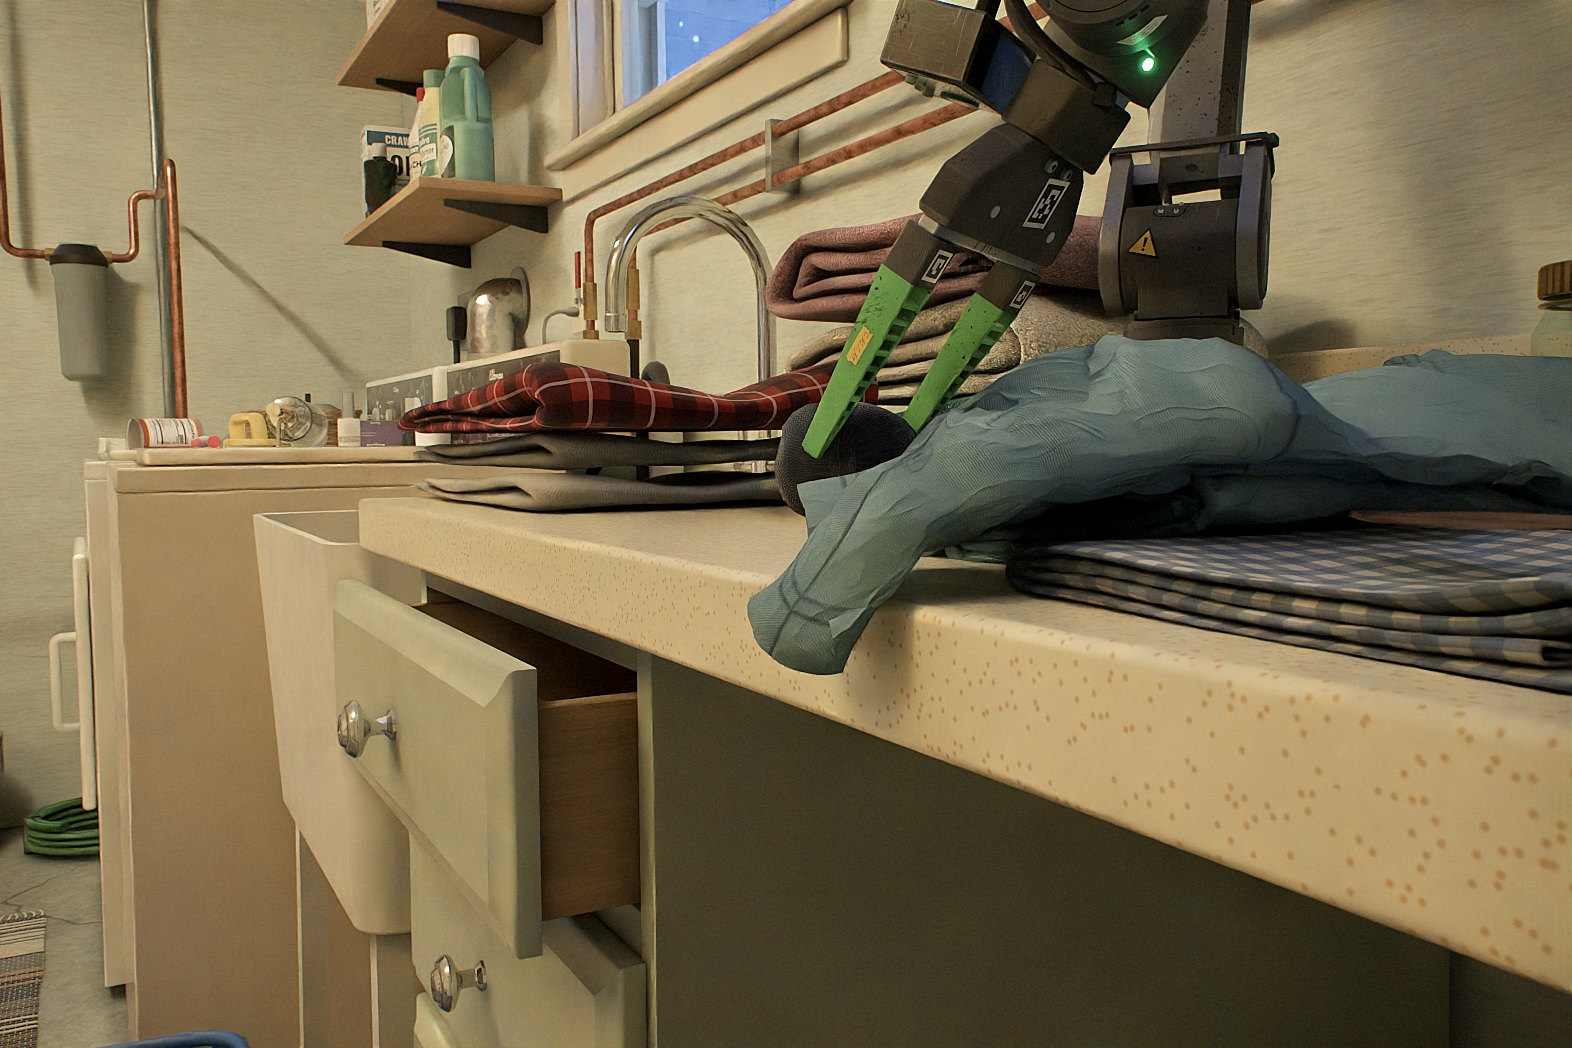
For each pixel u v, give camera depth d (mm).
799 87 1665
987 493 324
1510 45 849
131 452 1809
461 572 723
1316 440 351
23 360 3242
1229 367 354
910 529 322
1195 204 713
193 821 1623
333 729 1131
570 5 2370
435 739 685
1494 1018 886
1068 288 887
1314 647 256
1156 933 761
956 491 327
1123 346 371
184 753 1614
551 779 605
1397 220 923
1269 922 805
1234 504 355
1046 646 281
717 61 1778
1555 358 517
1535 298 840
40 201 3242
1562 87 821
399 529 862
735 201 1765
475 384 2228
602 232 2309
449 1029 960
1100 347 380
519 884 589
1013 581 346
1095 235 842
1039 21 1250
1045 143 577
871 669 344
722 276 1886
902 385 937
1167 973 767
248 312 3472
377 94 3597
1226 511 355
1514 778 190
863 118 1533
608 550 518
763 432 1546
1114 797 264
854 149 1479
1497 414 406
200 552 1610
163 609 1594
